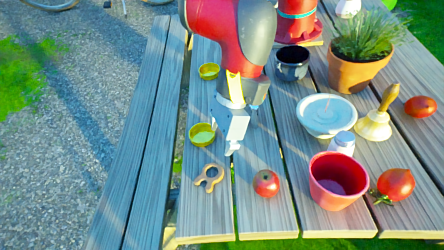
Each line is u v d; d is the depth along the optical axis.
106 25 2.927
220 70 0.529
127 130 1.248
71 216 1.494
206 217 0.620
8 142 1.913
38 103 2.161
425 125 0.730
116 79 2.282
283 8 0.980
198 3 0.494
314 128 0.678
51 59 2.567
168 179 1.048
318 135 0.728
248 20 0.457
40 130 1.960
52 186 1.635
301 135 0.748
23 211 1.551
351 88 0.810
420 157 0.673
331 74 0.819
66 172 1.691
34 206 1.563
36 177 1.692
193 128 0.790
